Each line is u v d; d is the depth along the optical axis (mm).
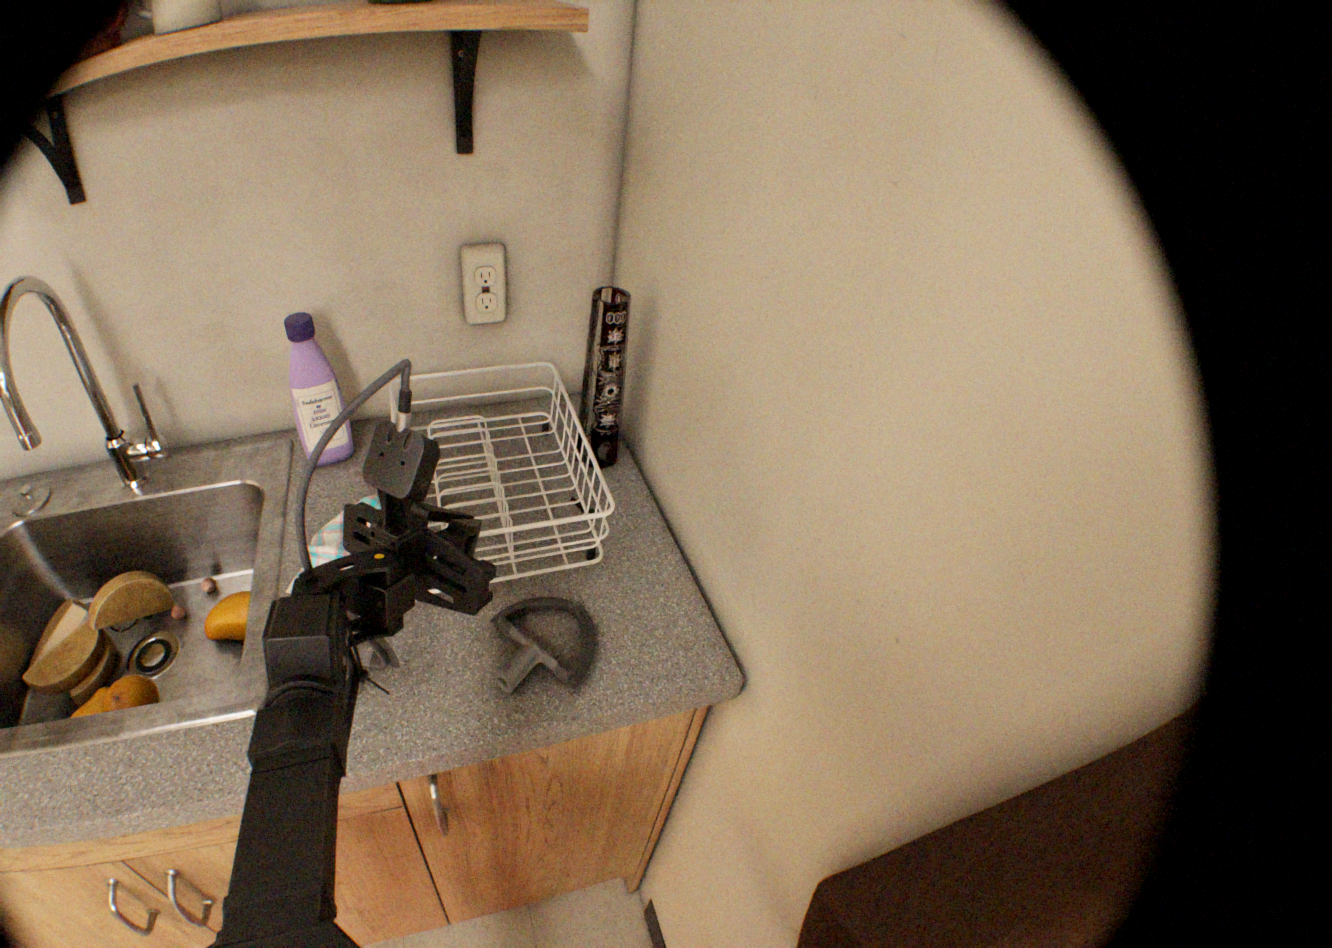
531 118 802
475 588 476
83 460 930
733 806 810
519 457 951
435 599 499
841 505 510
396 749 637
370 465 439
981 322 345
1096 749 299
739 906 828
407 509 448
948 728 417
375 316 929
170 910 830
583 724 680
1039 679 337
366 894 960
